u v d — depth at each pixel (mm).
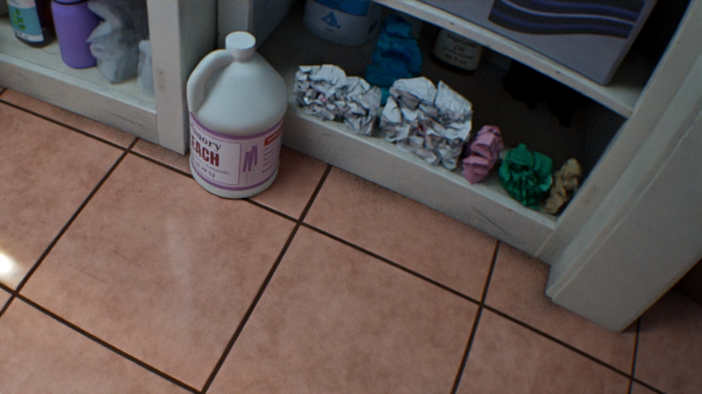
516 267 958
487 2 672
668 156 590
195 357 874
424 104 884
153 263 959
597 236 765
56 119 1133
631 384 832
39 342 883
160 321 905
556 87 976
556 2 609
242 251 972
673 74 559
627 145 688
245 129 875
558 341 882
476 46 1020
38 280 941
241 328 902
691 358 848
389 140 978
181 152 1076
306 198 1030
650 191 641
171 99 971
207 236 987
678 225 645
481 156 894
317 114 1003
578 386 835
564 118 1023
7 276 944
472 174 925
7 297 923
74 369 861
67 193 1034
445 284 941
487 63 1120
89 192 1035
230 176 973
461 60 1056
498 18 682
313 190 1040
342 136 1000
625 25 567
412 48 940
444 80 1080
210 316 910
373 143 982
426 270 955
